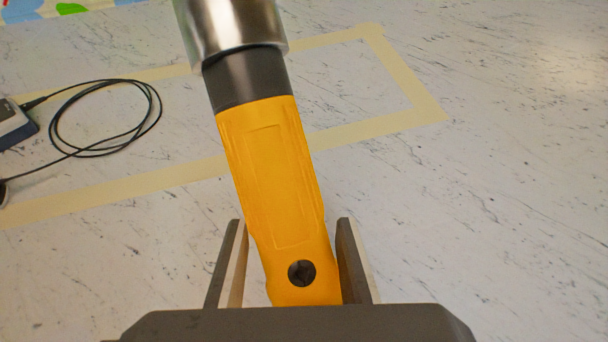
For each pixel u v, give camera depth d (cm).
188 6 12.9
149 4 56.8
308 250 14.2
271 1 13.9
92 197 32.8
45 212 32.0
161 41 49.5
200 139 36.8
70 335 25.1
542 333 23.6
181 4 13.1
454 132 35.5
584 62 41.4
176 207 31.6
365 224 29.4
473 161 33.0
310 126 37.2
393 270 26.8
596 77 39.6
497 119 36.3
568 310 24.4
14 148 37.5
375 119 37.3
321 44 46.9
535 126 35.4
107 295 26.8
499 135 34.9
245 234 15.4
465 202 30.3
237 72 13.2
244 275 15.0
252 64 13.3
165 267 28.0
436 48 44.9
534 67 41.3
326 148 35.1
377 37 47.2
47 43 50.7
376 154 34.2
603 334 23.4
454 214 29.6
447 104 38.2
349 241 14.2
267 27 13.3
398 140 35.2
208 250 28.7
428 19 49.4
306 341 8.8
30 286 27.6
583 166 32.0
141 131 38.1
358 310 9.7
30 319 26.0
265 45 13.5
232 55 13.2
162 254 28.7
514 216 29.2
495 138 34.7
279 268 14.2
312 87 41.3
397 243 28.2
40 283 27.7
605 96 37.6
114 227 30.6
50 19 55.2
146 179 33.8
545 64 41.6
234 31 12.7
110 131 38.4
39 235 30.5
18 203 32.8
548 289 25.4
